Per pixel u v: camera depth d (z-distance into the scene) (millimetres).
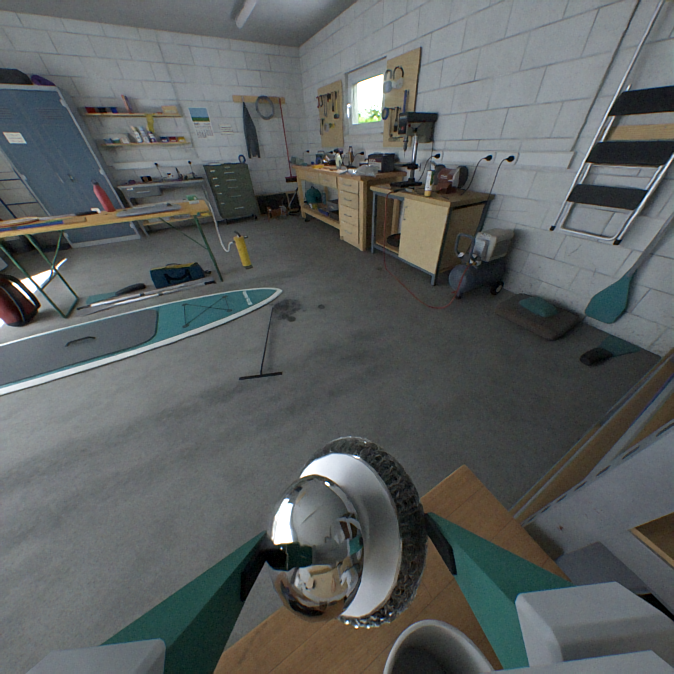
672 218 1396
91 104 3449
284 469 1151
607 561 361
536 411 1358
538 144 1858
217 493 1079
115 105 3556
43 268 3195
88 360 1744
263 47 3987
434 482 1091
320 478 115
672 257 1486
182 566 894
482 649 224
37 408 1460
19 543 959
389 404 1418
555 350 1737
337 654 224
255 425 1335
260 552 106
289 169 5090
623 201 1508
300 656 224
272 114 4376
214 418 1375
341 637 232
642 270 1609
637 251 1601
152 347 1849
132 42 3349
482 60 1990
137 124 3753
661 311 1596
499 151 2061
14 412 1442
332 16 3183
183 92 3814
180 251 3575
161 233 4345
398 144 2970
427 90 2471
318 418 1359
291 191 5264
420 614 241
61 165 3326
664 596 208
